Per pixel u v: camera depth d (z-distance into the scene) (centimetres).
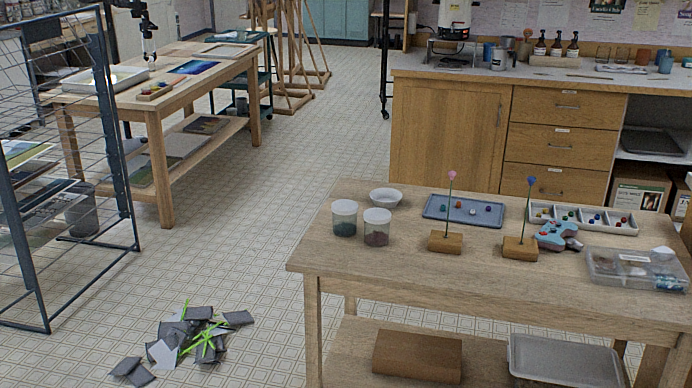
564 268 167.1
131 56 603.6
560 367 188.1
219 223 341.9
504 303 155.2
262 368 233.9
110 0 357.8
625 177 321.4
